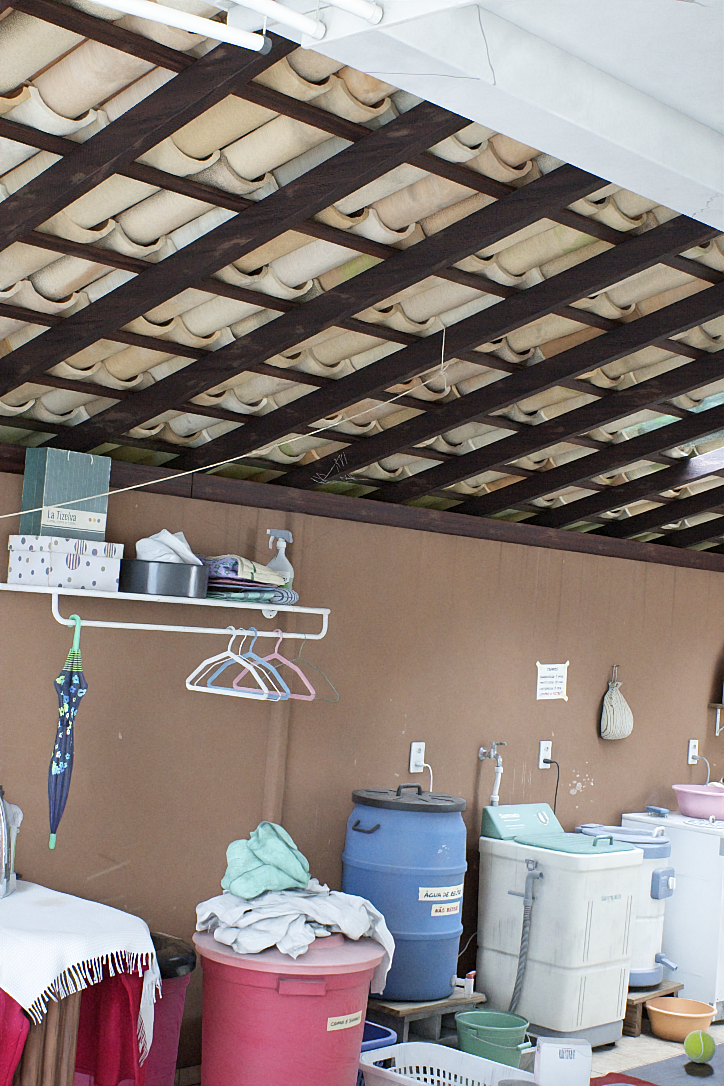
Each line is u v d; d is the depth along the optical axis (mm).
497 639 6644
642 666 7449
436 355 4771
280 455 5793
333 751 5939
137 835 5265
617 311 4857
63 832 5046
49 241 3844
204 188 3706
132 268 4055
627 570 7338
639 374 5590
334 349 4913
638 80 3009
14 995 3460
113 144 3340
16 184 3665
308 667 5831
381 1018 5600
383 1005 5549
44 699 4980
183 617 5388
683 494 7244
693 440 6003
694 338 5234
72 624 4647
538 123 2934
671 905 7056
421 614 6286
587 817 7152
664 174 3196
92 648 5112
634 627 7392
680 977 6991
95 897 5144
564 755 7012
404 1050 5182
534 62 2826
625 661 7344
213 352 4673
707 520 7791
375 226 4081
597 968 6242
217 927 4690
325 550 5882
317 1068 4360
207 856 5493
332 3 2011
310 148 3650
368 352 5030
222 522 5507
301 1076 4343
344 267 4392
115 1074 3838
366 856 5676
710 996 6875
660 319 4858
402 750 6223
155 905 5329
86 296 4314
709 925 6909
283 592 5360
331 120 3480
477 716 6559
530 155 3836
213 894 5517
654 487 6669
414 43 2591
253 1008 4343
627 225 4260
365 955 4458
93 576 4814
